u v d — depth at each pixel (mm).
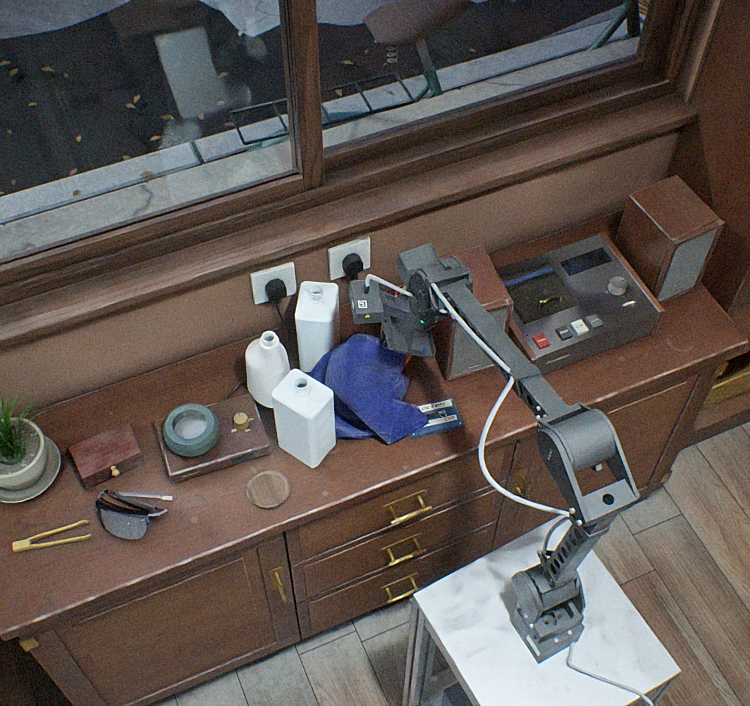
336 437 1879
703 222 1941
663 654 1717
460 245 2111
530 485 2085
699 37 1949
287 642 2308
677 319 2062
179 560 1757
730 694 2370
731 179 2010
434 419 1909
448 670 2266
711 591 2519
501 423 1918
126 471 1856
